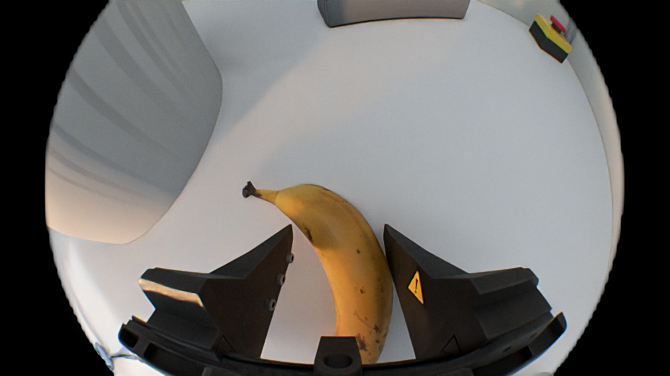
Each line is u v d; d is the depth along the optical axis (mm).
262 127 170
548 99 167
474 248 127
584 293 91
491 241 127
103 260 138
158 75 97
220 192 153
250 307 70
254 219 145
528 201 133
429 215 138
